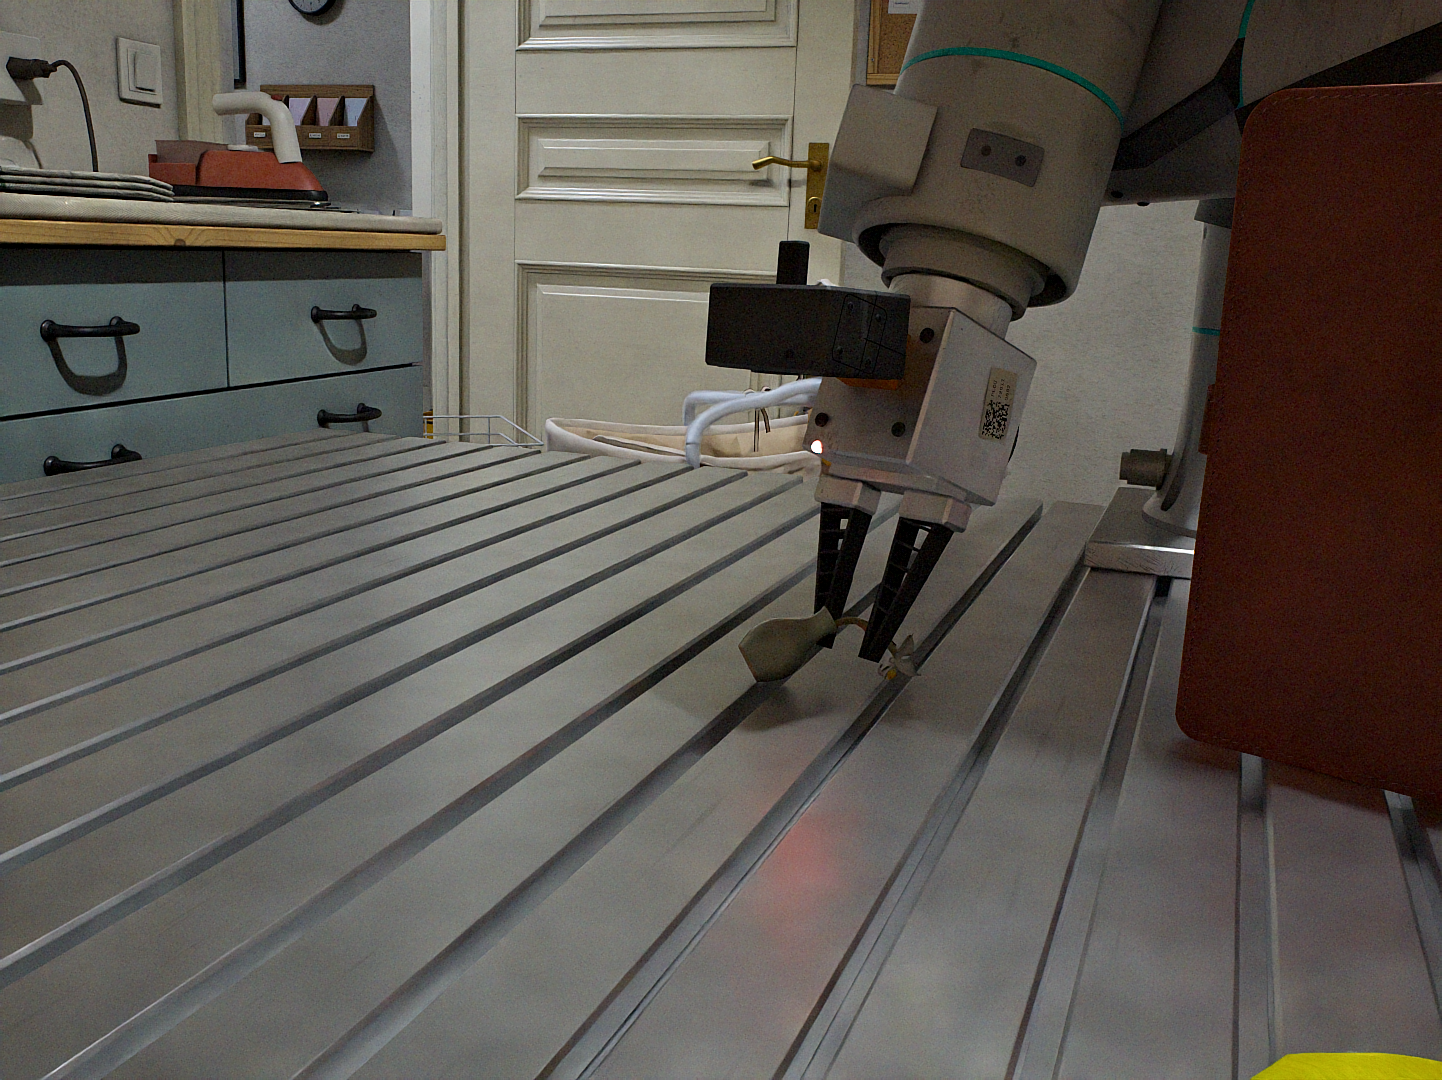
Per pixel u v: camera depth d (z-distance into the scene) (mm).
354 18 6229
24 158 1859
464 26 2987
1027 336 2870
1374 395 456
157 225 1392
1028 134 530
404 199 6325
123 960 332
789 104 2718
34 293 1288
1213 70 564
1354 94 446
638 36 2813
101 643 581
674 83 2794
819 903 375
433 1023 311
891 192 542
